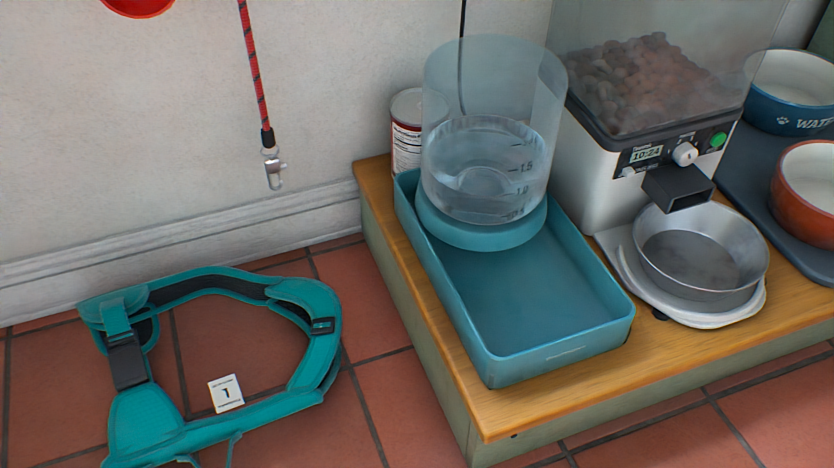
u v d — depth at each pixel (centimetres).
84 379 83.5
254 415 73.6
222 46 74.5
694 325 73.0
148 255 89.5
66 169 78.0
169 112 77.7
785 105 91.7
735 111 75.6
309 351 77.4
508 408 66.9
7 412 80.6
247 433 78.7
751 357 82.6
